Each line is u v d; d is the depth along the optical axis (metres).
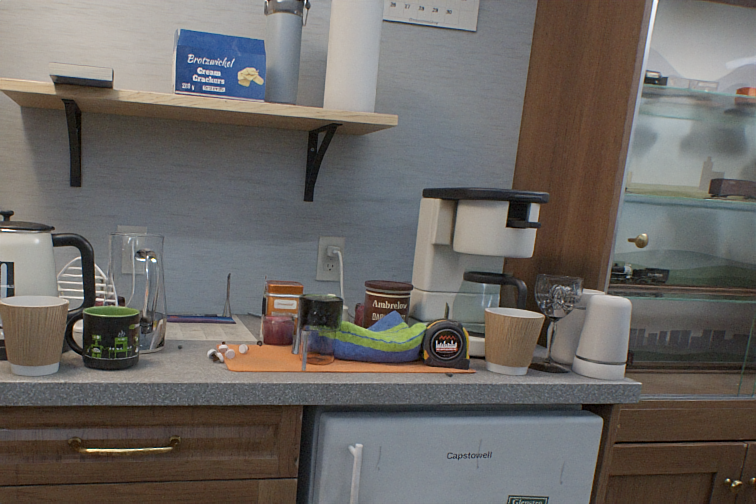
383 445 1.079
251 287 1.585
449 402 1.075
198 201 1.517
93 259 1.129
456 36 1.555
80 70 1.121
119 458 1.027
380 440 1.076
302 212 1.571
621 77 1.296
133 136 1.458
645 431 1.452
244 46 1.277
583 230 1.396
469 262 1.389
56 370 0.986
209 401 0.992
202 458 1.054
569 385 1.115
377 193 1.598
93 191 1.466
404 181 1.605
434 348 1.146
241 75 1.286
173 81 1.276
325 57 1.505
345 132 1.507
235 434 1.058
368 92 1.325
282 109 1.284
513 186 1.656
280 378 1.029
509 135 1.634
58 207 1.458
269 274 1.587
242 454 1.069
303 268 1.601
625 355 1.153
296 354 1.185
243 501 1.083
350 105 1.320
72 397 0.949
